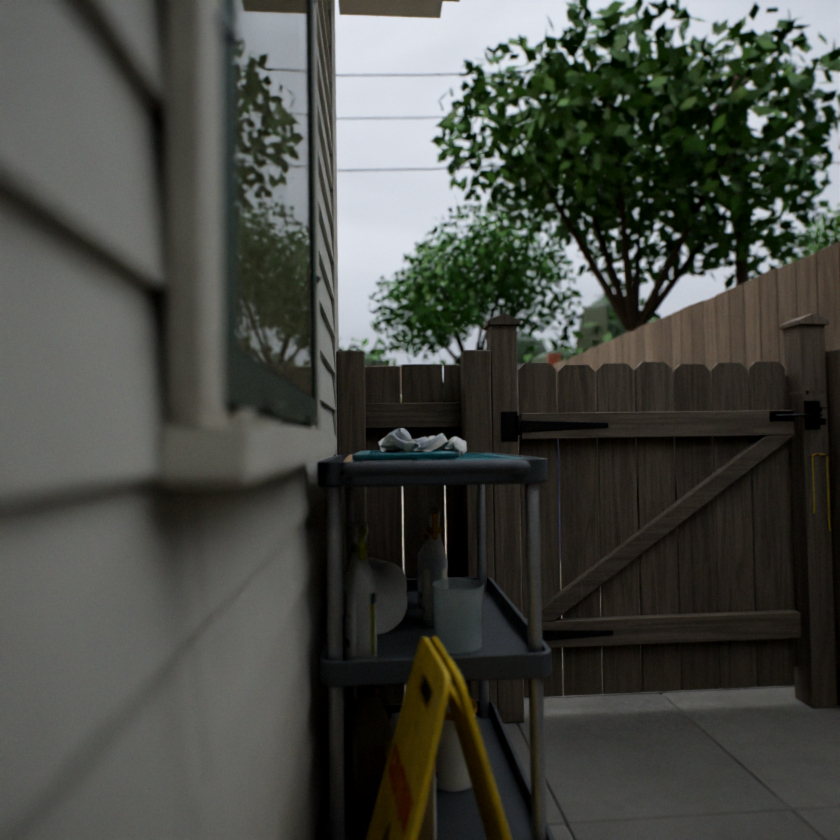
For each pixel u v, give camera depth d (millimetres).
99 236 292
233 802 557
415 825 826
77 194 274
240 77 943
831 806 1570
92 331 299
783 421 2164
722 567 2172
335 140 2096
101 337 308
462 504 2132
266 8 1086
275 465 481
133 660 330
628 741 1918
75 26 291
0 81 221
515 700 2053
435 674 908
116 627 315
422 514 2121
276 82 1106
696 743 1899
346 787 1431
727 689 2324
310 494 1211
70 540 278
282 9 1145
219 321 426
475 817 1310
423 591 1480
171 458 371
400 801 911
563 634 2082
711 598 2165
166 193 385
